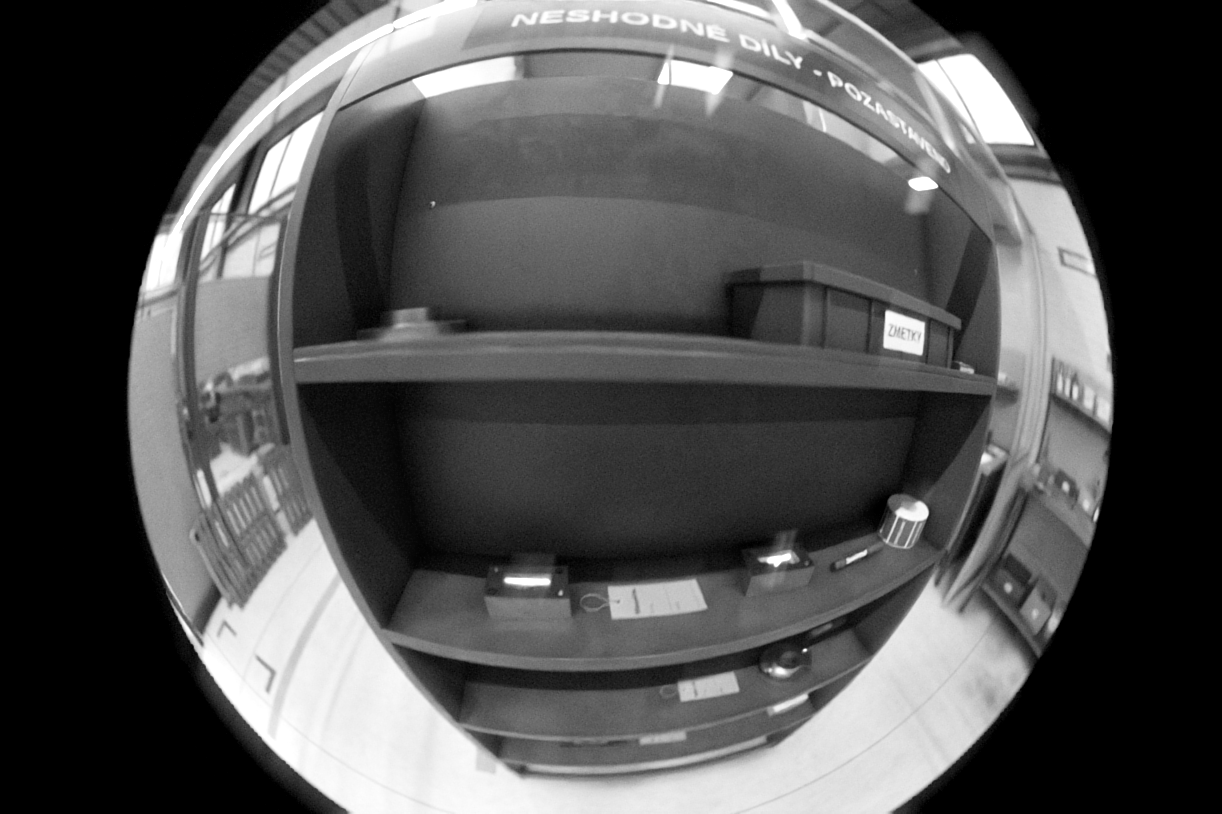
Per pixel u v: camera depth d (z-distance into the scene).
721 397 0.441
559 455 0.437
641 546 0.487
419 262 0.355
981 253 0.268
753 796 0.398
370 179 0.245
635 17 0.141
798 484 0.494
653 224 0.377
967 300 0.337
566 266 0.380
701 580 0.438
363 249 0.277
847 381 0.243
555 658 0.292
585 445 0.437
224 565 0.546
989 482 1.103
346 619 1.038
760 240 0.394
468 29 0.125
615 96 0.322
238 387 1.874
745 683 0.494
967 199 0.207
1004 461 1.009
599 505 0.461
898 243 0.410
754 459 0.471
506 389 0.408
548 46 0.148
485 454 0.426
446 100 0.289
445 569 0.415
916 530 0.411
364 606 0.255
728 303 0.411
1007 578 0.614
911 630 0.980
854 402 0.471
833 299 0.248
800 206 0.385
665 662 0.310
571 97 0.317
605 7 0.134
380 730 0.507
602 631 0.347
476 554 0.463
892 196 0.386
